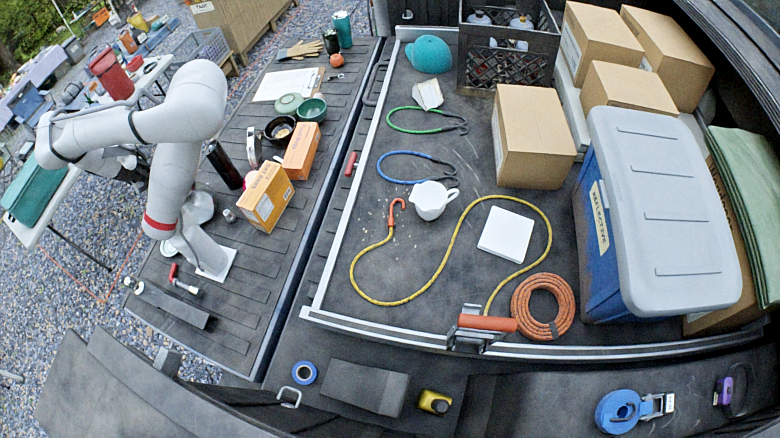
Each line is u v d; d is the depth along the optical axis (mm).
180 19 5356
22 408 1175
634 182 424
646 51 683
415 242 760
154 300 826
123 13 7967
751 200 240
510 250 669
